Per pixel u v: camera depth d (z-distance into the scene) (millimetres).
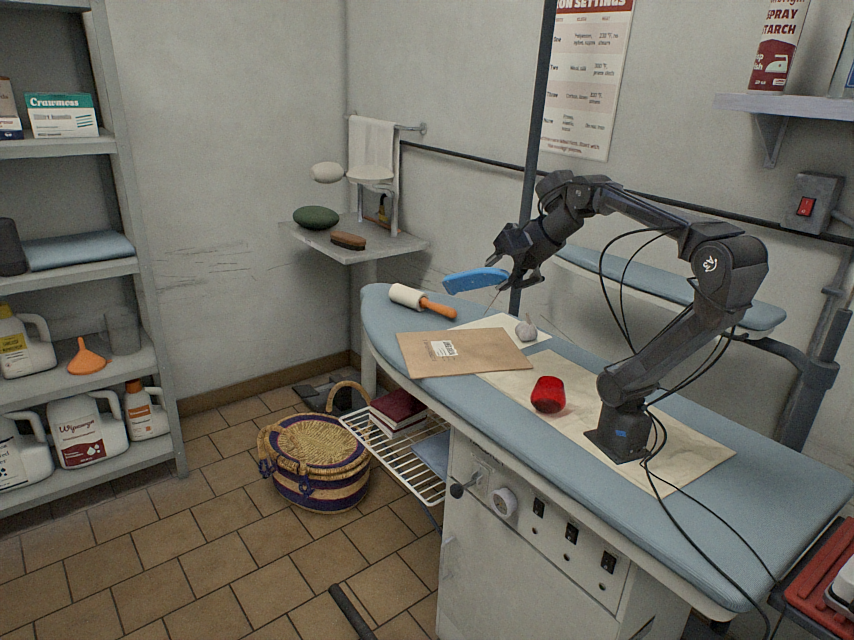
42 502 1912
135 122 2032
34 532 1938
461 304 1566
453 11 1862
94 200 2042
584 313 1723
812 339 1221
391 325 1425
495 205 1918
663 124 1390
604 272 1354
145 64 1986
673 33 1321
